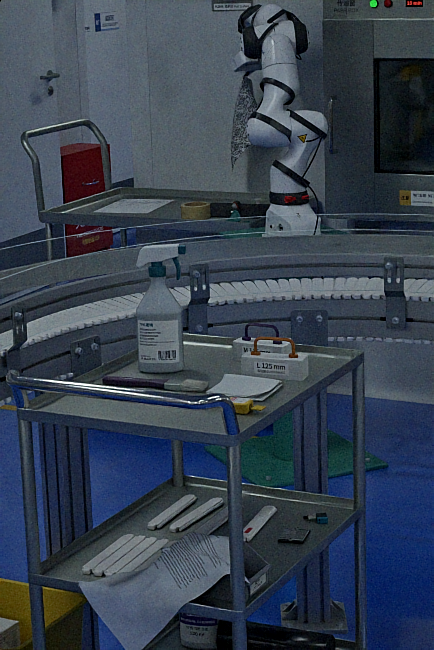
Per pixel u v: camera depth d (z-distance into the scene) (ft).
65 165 26.066
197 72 18.676
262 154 18.527
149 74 18.987
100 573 9.336
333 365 9.936
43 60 24.572
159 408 9.137
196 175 19.009
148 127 19.155
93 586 9.053
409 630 12.223
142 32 18.886
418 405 18.103
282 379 9.657
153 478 15.922
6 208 23.909
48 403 9.311
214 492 10.714
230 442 8.396
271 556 9.561
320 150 18.165
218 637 10.513
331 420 17.648
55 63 27.048
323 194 18.278
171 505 10.400
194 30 18.564
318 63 17.924
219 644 10.519
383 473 15.837
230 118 18.613
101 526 10.030
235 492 8.468
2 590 11.421
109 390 8.439
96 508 15.123
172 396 8.263
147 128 19.165
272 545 9.736
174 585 8.879
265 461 16.195
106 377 9.680
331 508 10.336
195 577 8.876
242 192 18.656
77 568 9.478
